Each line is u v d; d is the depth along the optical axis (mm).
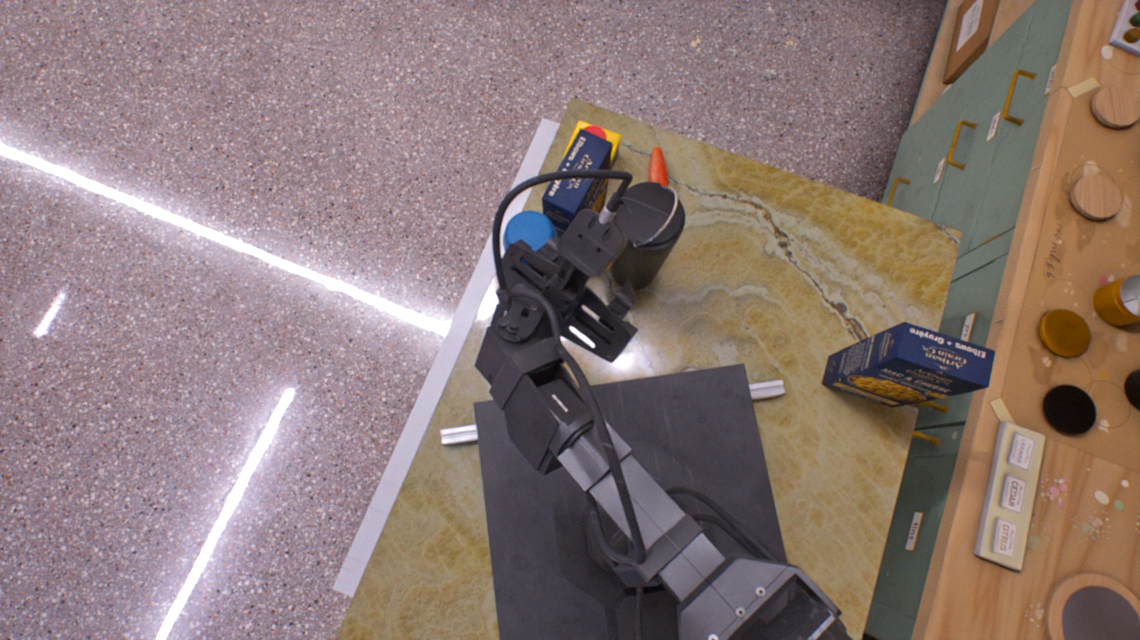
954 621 863
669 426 841
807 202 951
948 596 871
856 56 2076
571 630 779
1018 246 1007
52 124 1989
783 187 957
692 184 957
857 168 1977
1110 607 858
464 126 2000
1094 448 921
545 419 470
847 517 840
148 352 1814
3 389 1785
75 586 1660
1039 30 1271
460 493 843
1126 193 1021
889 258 930
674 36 2089
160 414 1771
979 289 1107
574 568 788
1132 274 987
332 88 2029
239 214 1921
